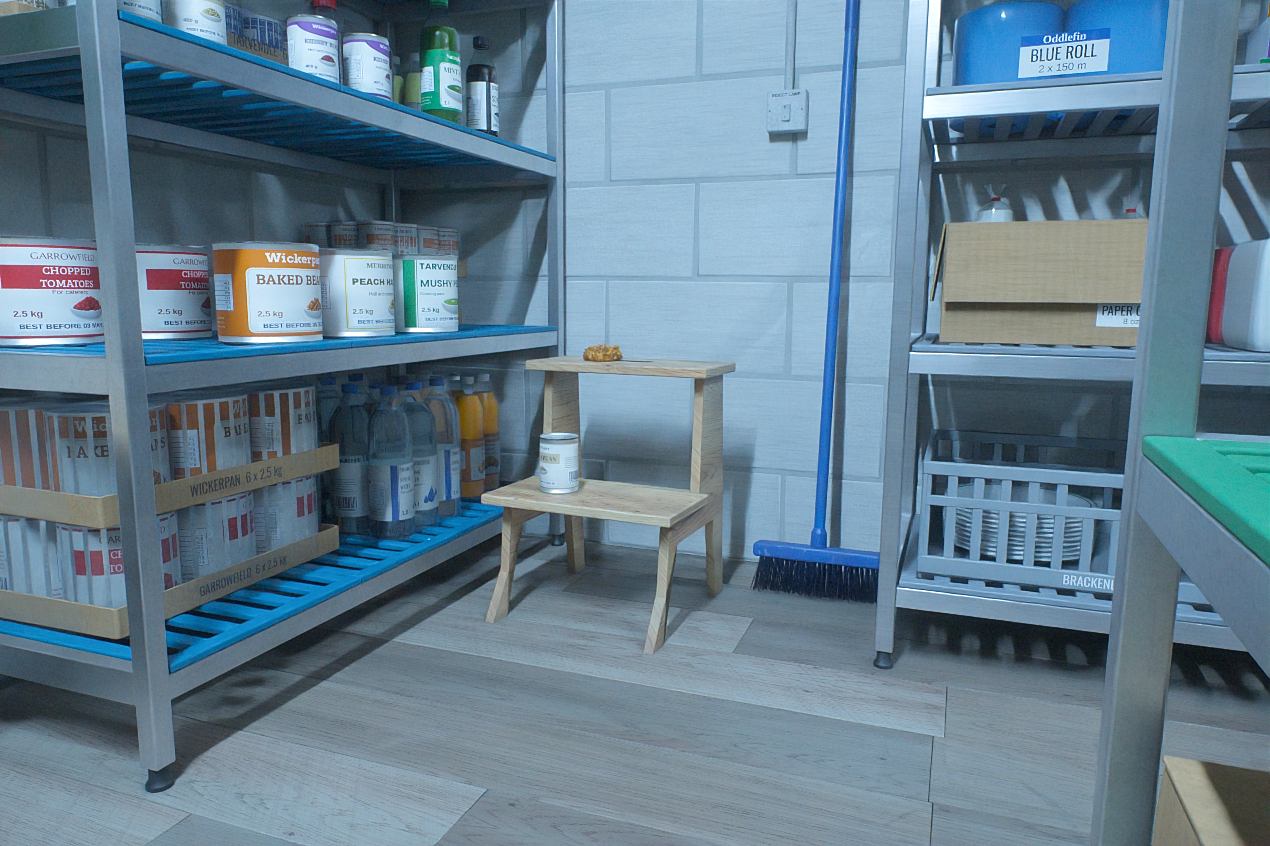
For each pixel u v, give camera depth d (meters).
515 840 1.023
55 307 1.223
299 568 1.524
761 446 2.050
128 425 1.041
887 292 1.901
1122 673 0.530
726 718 1.323
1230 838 0.420
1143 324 0.510
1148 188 1.700
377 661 1.517
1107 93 1.267
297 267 1.321
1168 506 0.437
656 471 2.154
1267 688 1.436
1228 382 1.264
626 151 2.067
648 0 1.999
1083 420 1.798
